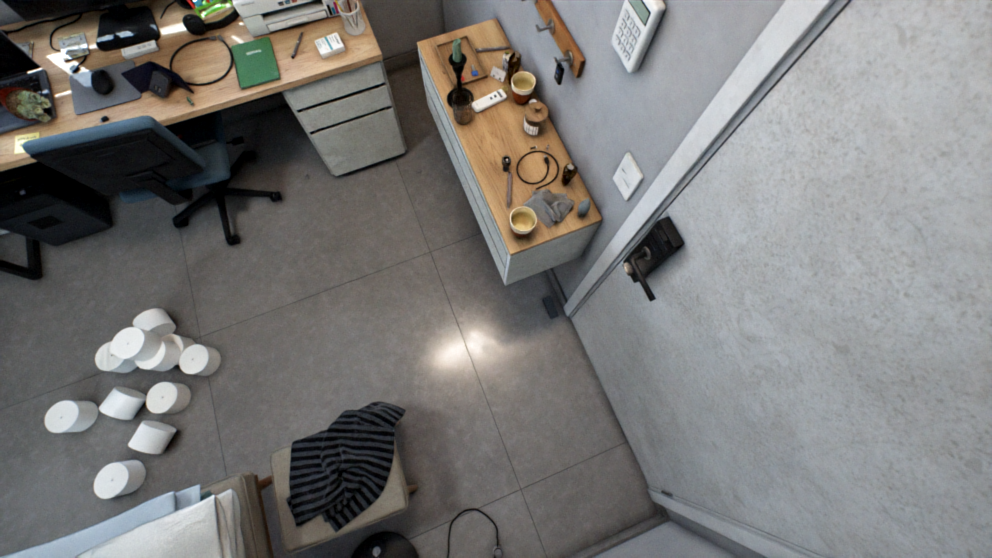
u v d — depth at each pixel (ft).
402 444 6.420
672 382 4.317
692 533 5.218
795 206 2.250
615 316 5.137
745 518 3.911
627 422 6.112
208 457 6.361
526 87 4.907
